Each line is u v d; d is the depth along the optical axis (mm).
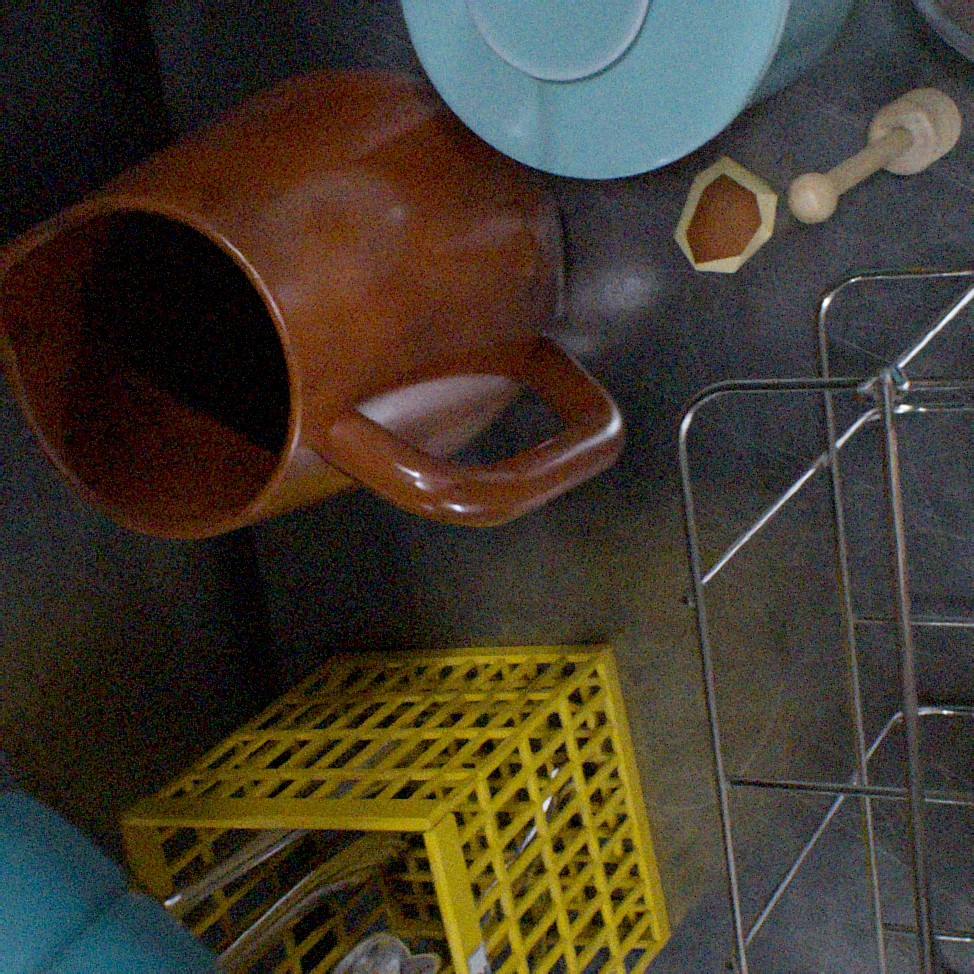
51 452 559
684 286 646
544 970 643
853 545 649
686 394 658
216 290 658
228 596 757
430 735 656
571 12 520
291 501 546
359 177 552
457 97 560
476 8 531
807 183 504
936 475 629
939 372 618
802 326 633
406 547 724
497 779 735
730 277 638
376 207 549
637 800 709
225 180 531
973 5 504
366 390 539
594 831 679
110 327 602
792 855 695
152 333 624
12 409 654
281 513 556
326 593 746
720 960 721
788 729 680
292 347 513
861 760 608
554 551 698
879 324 622
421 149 574
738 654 679
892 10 590
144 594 713
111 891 91
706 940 721
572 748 670
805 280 628
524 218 594
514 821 634
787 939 706
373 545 730
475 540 711
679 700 695
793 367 638
